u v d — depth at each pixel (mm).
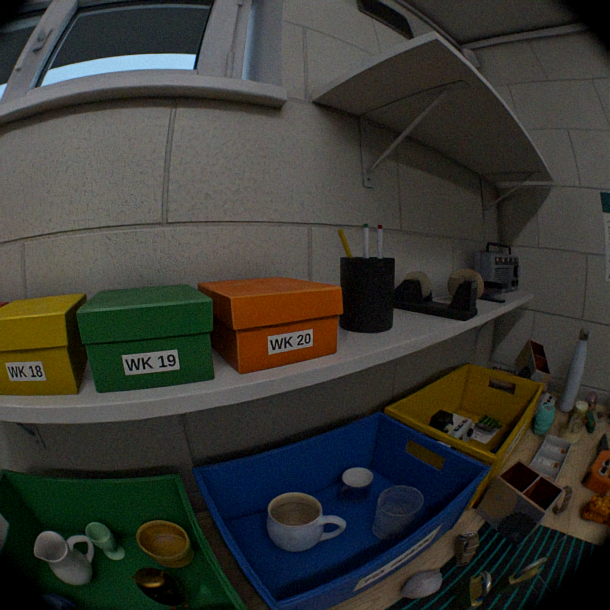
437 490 375
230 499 382
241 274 423
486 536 251
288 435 500
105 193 308
